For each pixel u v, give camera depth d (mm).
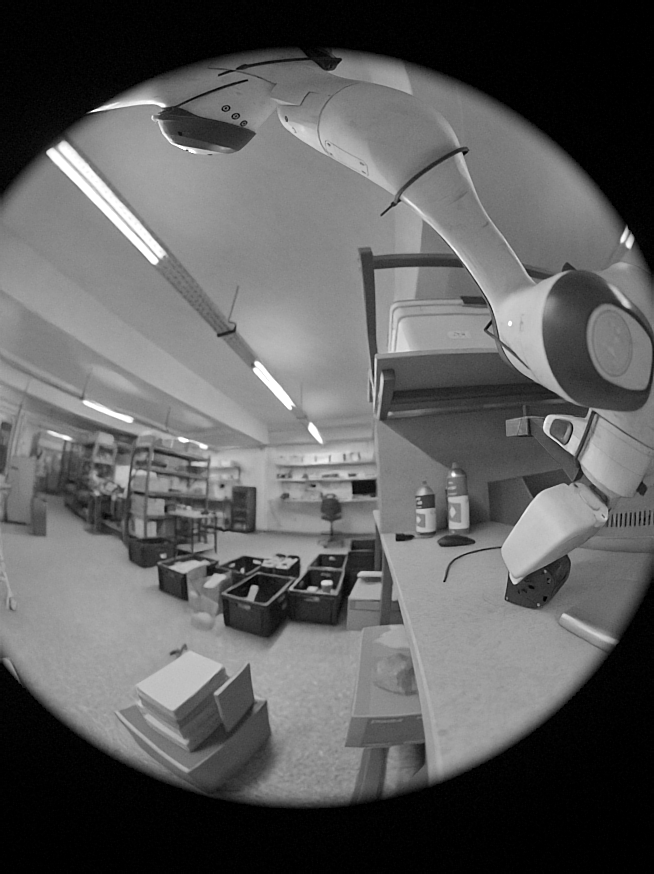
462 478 539
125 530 2592
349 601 810
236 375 3665
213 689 301
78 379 3158
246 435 5261
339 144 75
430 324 513
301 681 673
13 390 2778
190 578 1456
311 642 1074
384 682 268
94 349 1702
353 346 2908
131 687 317
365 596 817
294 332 2651
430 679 74
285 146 632
